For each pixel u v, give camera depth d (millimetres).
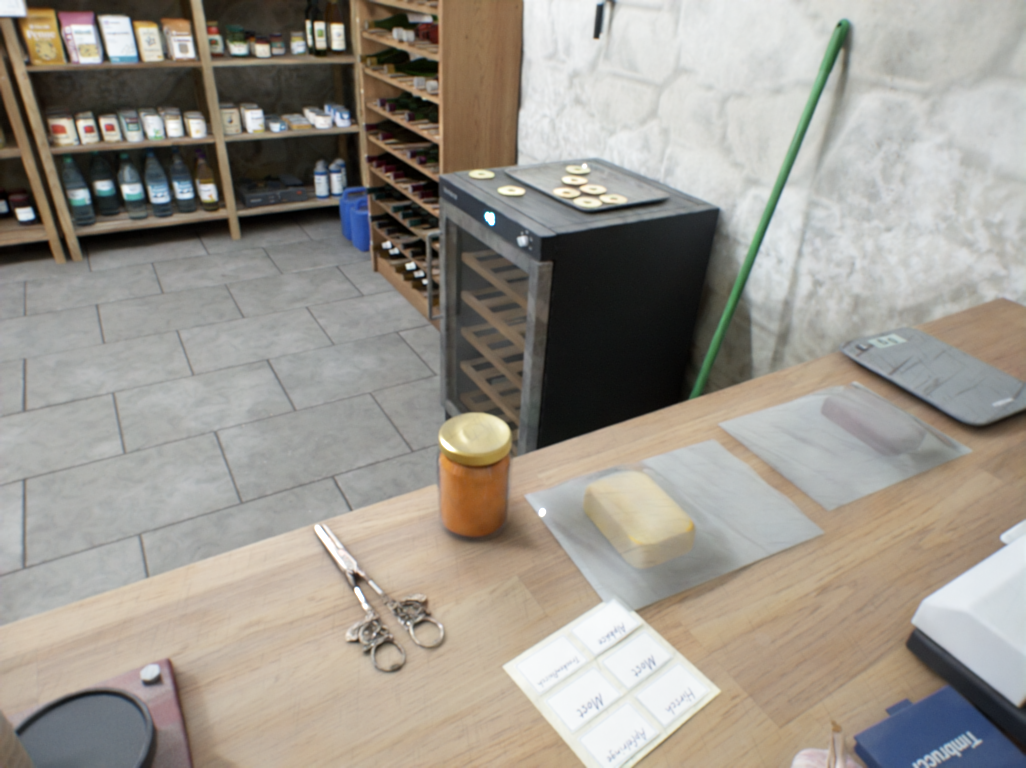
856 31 1358
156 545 1790
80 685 503
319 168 3706
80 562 1727
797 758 460
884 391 920
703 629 576
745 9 1565
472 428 625
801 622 587
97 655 525
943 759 472
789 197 1584
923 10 1243
